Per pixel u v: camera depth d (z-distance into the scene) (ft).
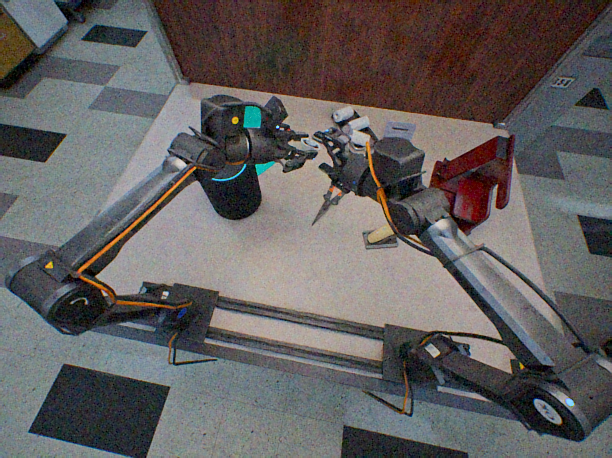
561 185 6.361
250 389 4.389
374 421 4.222
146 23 9.178
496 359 2.320
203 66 3.641
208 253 2.717
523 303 1.041
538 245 5.644
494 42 2.772
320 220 2.909
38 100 7.380
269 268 2.656
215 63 3.568
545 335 0.978
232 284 2.578
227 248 2.744
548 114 4.412
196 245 2.754
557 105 4.253
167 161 1.326
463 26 2.697
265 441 4.086
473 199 2.729
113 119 7.101
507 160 2.505
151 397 4.317
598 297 5.167
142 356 4.581
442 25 2.722
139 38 8.775
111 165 6.412
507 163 2.483
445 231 1.199
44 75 7.859
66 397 4.299
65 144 6.684
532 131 4.745
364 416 4.249
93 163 6.430
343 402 4.329
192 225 2.857
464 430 4.189
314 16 2.860
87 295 1.097
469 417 4.266
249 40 3.213
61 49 8.438
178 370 4.495
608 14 2.350
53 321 1.021
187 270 2.633
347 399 4.348
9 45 7.219
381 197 1.391
